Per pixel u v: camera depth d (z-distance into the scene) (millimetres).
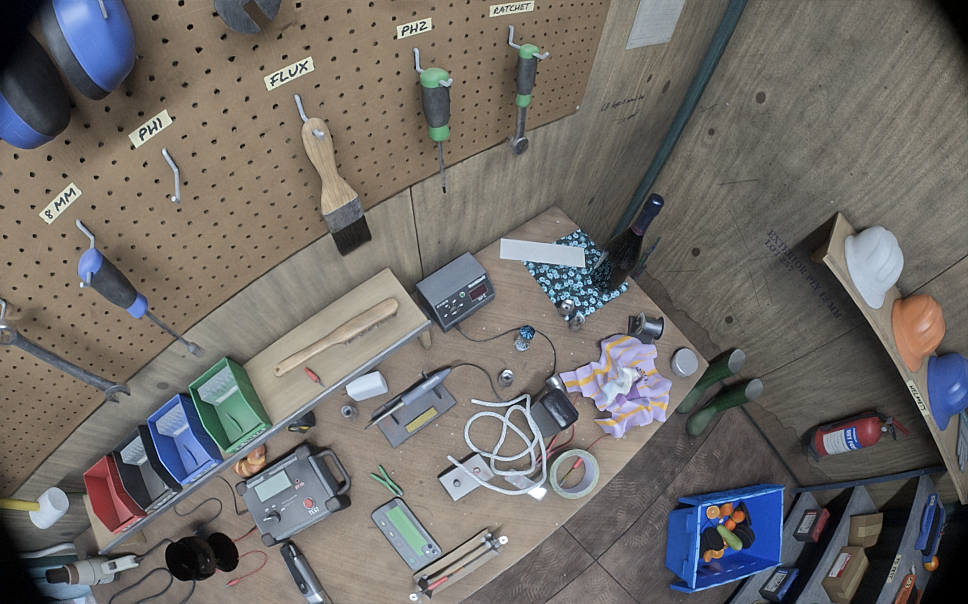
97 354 302
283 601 526
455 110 498
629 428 757
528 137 709
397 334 671
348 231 470
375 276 721
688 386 834
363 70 348
